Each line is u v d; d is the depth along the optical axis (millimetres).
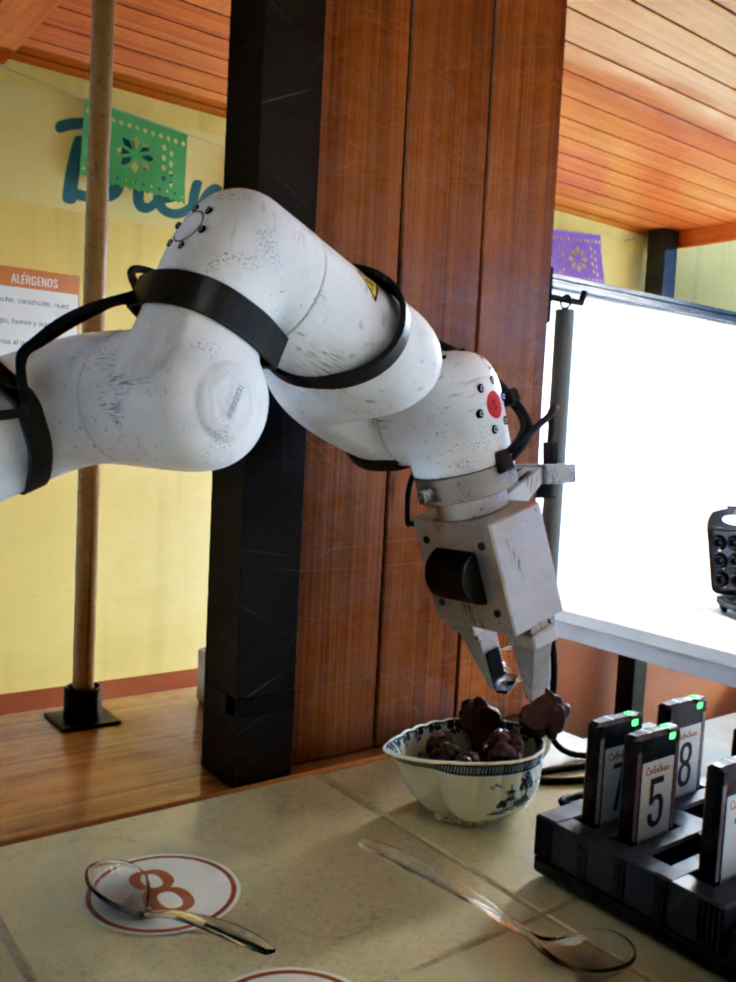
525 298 948
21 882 592
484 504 658
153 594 2312
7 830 664
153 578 2308
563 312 996
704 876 551
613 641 2132
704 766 2444
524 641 666
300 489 777
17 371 483
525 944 551
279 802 740
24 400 487
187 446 455
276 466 760
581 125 2234
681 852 604
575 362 2877
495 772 689
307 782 784
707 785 549
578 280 2794
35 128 2034
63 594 2169
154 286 470
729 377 3401
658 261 3276
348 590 840
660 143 2337
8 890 582
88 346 502
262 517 757
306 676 819
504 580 643
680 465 3263
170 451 458
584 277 3117
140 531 2275
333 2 774
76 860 626
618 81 1945
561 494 1013
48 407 507
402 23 820
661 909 551
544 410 2811
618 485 3061
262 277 475
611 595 2491
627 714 640
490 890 614
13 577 2094
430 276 866
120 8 1714
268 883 608
